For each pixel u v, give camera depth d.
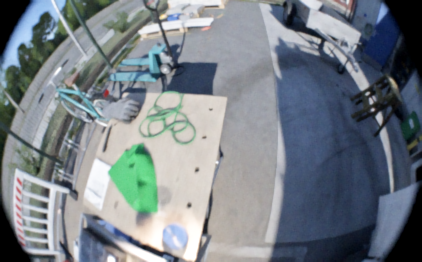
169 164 0.524
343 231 0.744
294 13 1.996
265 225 0.996
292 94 1.552
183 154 0.536
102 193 0.485
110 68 2.365
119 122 0.650
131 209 0.455
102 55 2.014
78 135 1.722
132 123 0.634
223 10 3.122
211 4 3.151
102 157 0.572
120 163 0.546
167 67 1.811
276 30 2.345
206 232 1.036
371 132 1.126
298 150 1.249
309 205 0.993
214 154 0.521
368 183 0.871
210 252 0.944
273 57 1.901
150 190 0.483
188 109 0.625
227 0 3.601
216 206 1.135
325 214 0.907
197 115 0.605
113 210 0.454
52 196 0.937
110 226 0.895
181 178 0.495
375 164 0.928
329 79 1.614
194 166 0.510
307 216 0.950
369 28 1.421
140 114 0.652
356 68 1.099
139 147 0.567
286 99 1.529
